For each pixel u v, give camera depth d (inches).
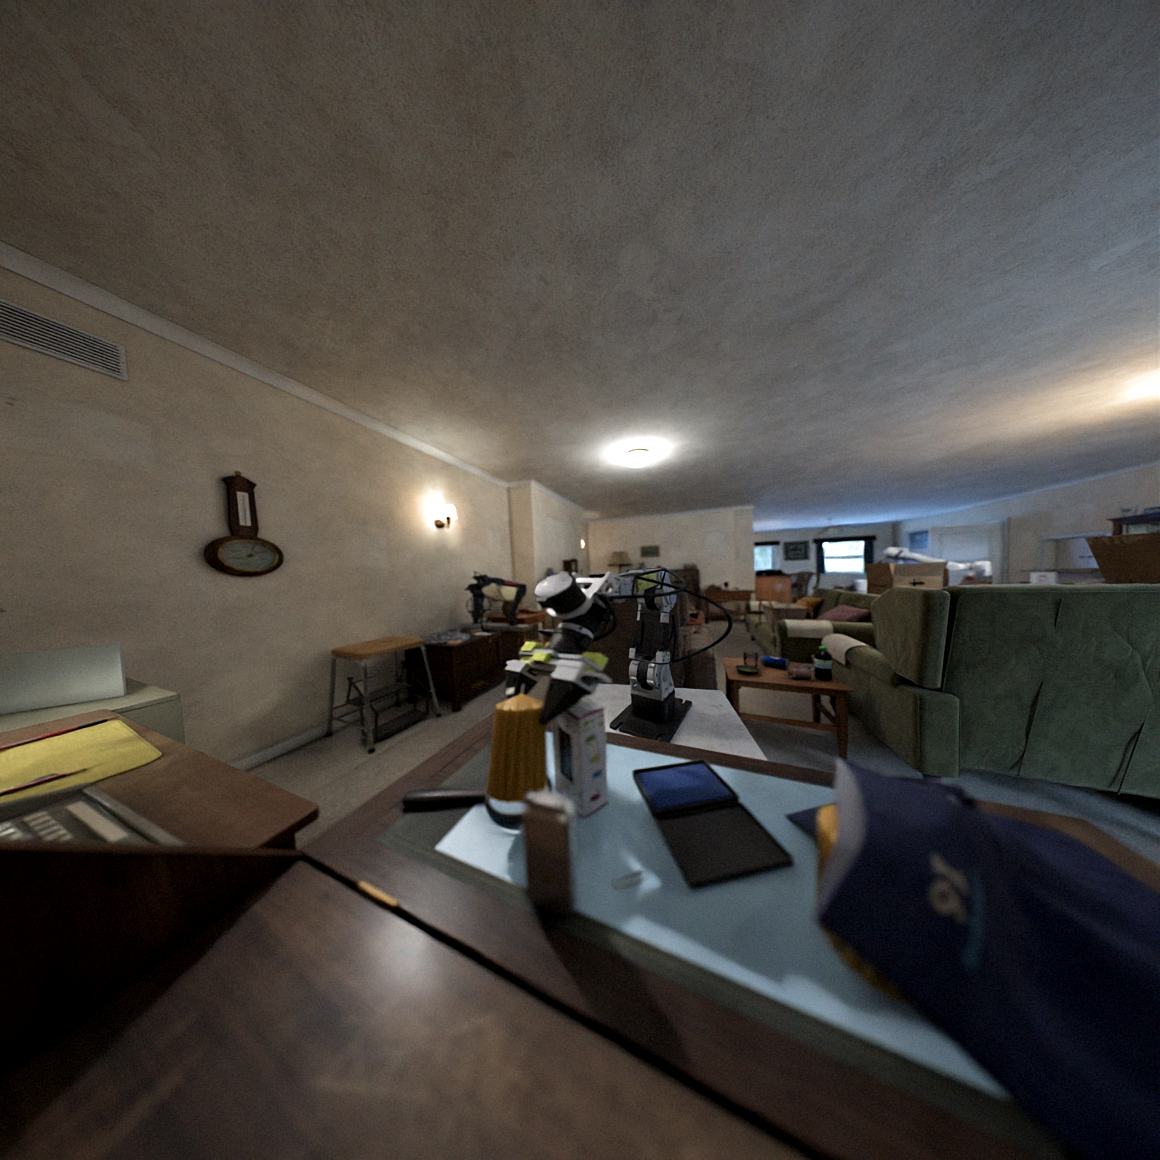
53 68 22.37
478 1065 6.63
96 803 14.69
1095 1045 6.53
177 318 43.68
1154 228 35.26
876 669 45.16
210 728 48.12
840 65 23.19
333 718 61.17
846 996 7.54
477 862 11.33
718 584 192.16
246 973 8.30
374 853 11.83
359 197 30.41
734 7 20.68
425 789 14.64
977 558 186.77
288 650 57.63
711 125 26.14
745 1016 7.26
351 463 69.37
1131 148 28.33
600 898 9.96
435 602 90.74
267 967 8.42
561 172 28.93
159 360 44.52
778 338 50.57
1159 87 24.70
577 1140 5.72
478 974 8.15
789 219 33.35
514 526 128.48
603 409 71.06
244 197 30.17
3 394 34.30
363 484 71.78
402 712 72.20
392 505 78.59
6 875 6.75
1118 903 9.31
